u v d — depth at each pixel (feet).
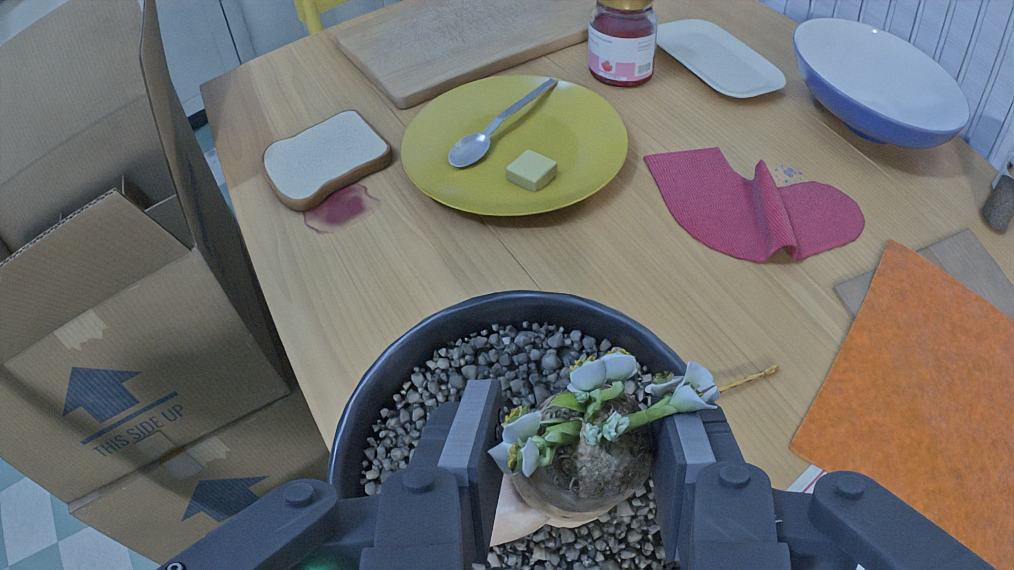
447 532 0.258
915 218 1.558
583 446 0.370
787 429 1.194
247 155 1.897
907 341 1.272
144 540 2.671
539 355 0.609
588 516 0.440
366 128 1.846
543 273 1.499
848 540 0.228
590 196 1.659
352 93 2.071
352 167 1.729
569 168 1.709
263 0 5.607
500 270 1.513
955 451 1.073
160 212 2.620
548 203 1.576
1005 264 1.424
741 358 1.313
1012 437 1.060
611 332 0.592
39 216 2.583
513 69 2.093
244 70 2.292
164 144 1.542
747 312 1.390
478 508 0.324
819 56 1.910
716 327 1.370
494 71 2.068
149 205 3.032
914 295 1.355
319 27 2.813
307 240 1.621
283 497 0.283
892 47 1.853
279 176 1.734
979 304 1.316
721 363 1.310
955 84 1.637
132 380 2.022
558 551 0.557
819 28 1.886
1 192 2.323
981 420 1.107
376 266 1.545
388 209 1.673
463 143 1.773
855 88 1.900
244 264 3.007
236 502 2.931
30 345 1.616
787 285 1.432
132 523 2.521
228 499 2.870
